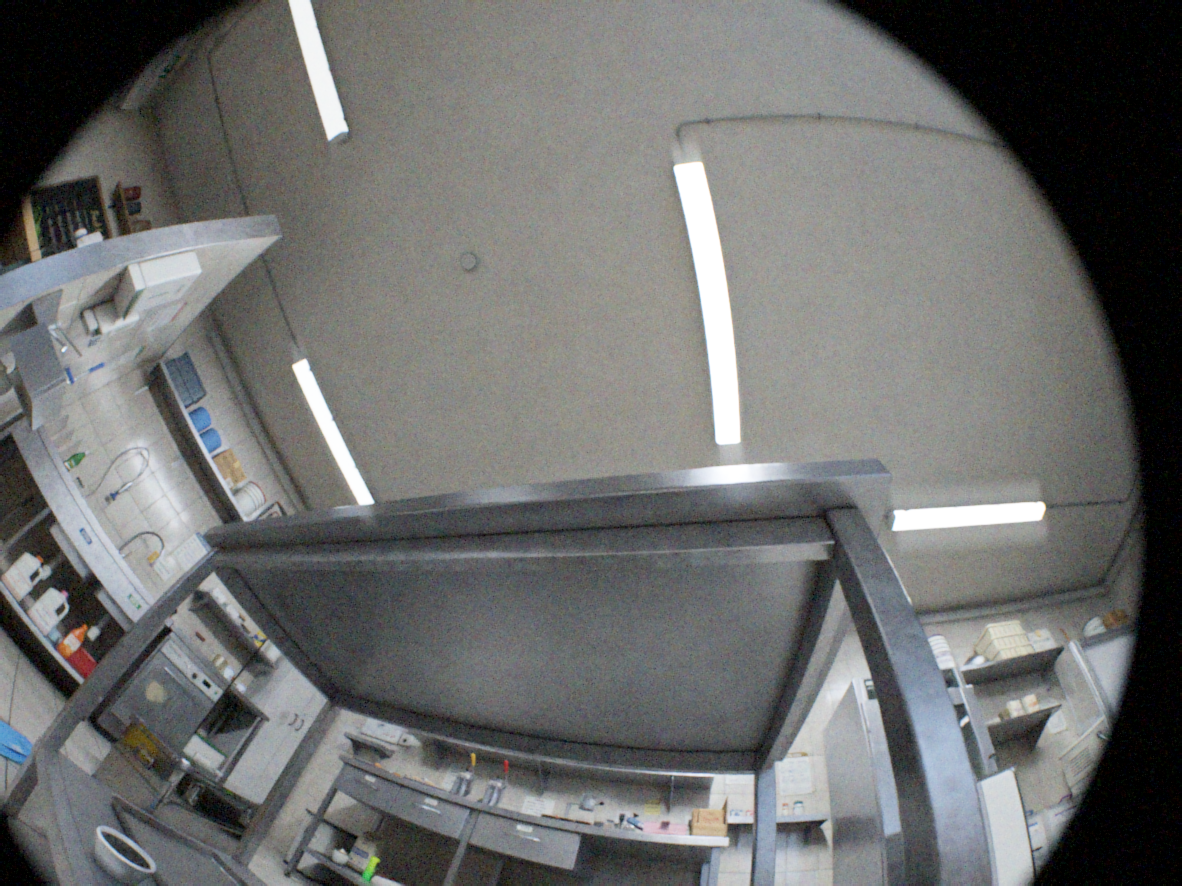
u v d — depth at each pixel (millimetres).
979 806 94
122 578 1534
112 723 1313
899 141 798
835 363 1652
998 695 1477
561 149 1405
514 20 933
